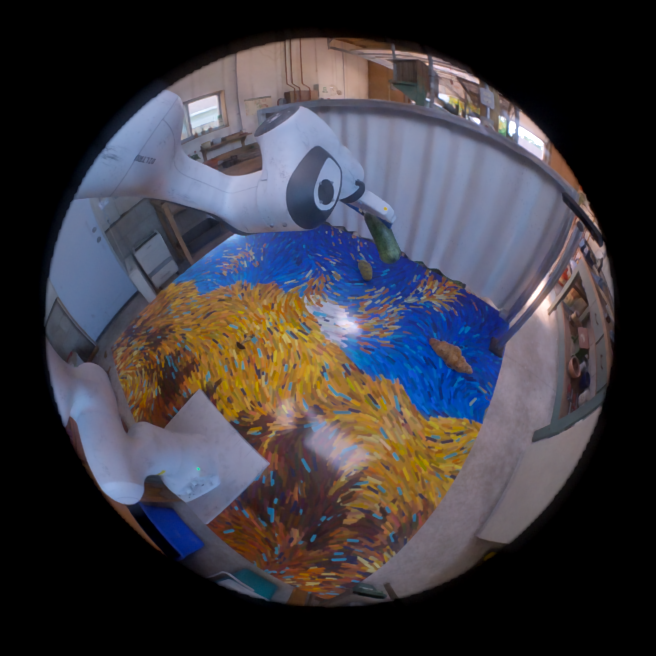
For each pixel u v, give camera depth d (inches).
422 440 18.74
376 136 21.95
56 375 2.70
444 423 19.47
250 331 26.71
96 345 57.54
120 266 60.77
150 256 62.66
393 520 14.11
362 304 28.53
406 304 28.36
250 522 14.02
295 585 8.67
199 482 14.36
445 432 18.90
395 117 17.94
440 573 17.58
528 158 9.87
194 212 78.28
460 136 15.07
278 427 20.18
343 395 22.00
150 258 63.10
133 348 25.40
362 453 18.52
